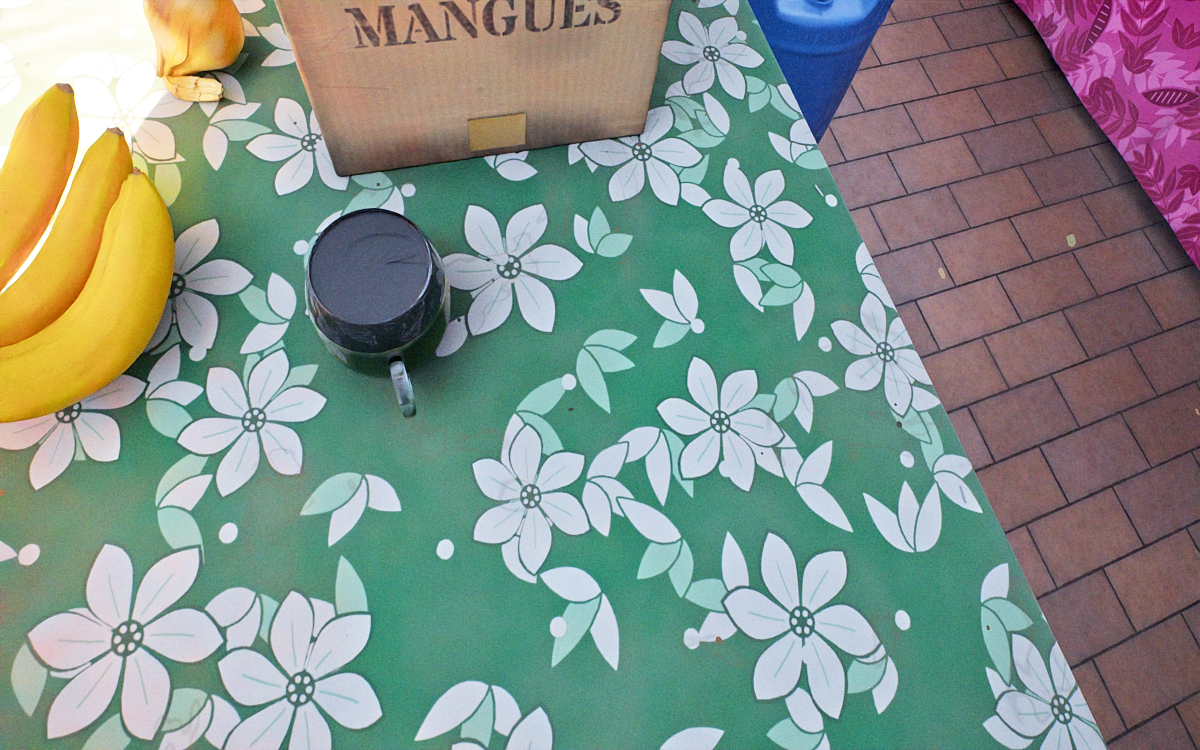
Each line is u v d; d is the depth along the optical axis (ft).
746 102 2.099
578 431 1.628
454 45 1.541
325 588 1.422
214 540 1.427
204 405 1.529
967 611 1.591
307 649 1.376
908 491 1.688
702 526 1.583
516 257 1.782
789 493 1.641
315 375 1.590
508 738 1.365
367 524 1.482
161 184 1.719
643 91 1.838
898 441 1.736
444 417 1.594
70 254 1.484
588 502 1.567
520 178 1.877
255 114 1.835
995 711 1.518
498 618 1.446
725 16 2.226
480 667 1.405
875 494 1.673
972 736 1.491
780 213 1.956
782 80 2.157
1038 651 1.582
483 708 1.378
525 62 1.640
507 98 1.723
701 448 1.654
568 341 1.712
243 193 1.739
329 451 1.529
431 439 1.569
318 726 1.329
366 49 1.490
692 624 1.497
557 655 1.436
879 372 1.803
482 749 1.350
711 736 1.417
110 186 1.495
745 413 1.706
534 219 1.833
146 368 1.542
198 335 1.587
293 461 1.510
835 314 1.853
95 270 1.468
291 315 1.637
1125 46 5.607
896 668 1.521
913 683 1.515
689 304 1.801
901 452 1.725
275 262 1.683
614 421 1.650
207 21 1.702
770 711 1.451
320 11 1.384
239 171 1.762
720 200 1.944
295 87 1.886
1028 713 1.525
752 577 1.554
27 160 1.411
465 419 1.600
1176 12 5.217
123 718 1.290
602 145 1.959
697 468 1.634
